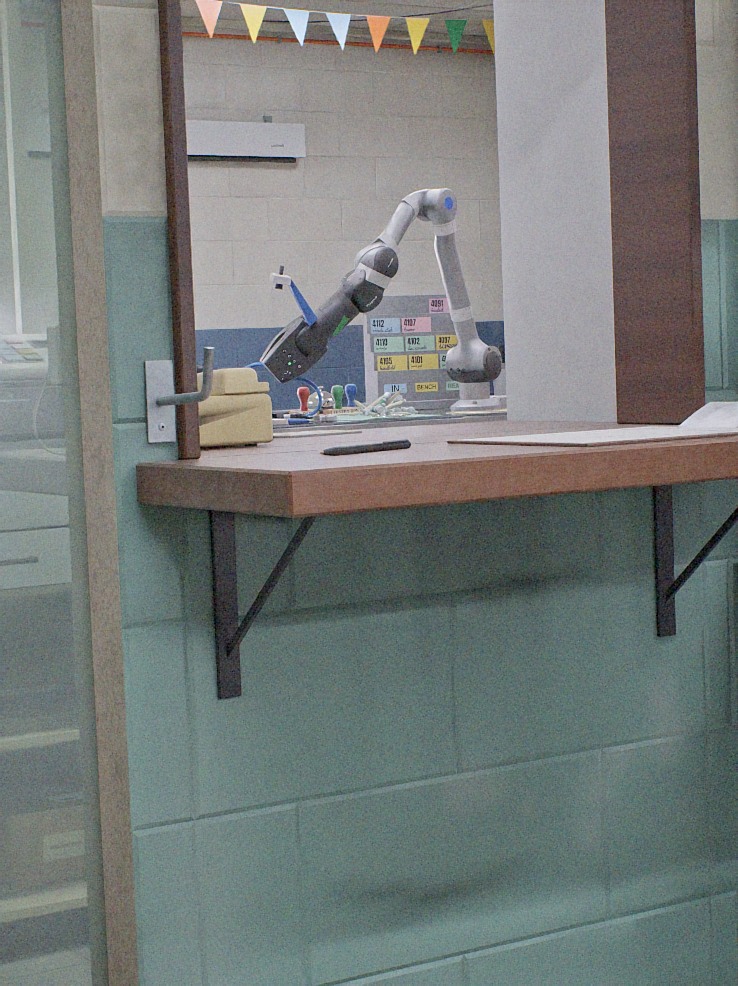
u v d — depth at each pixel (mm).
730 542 2358
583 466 1853
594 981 2273
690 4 2275
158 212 1941
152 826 1965
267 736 2029
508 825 2199
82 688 2030
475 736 2170
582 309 2605
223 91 9069
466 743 2163
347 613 2075
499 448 1935
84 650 2019
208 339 9079
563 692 2233
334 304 3997
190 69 8975
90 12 1901
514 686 2195
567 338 2636
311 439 2313
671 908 2333
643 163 2350
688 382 2310
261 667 2022
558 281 2644
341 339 9459
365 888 2101
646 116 2339
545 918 2232
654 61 2320
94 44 1899
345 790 2083
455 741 2158
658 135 2324
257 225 9191
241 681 2010
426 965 2149
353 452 1934
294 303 9313
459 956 2172
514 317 2731
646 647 2295
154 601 1955
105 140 1907
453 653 2152
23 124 6529
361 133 9473
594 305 2584
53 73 1983
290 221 9284
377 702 2099
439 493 1767
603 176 2550
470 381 4262
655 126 2327
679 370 2322
